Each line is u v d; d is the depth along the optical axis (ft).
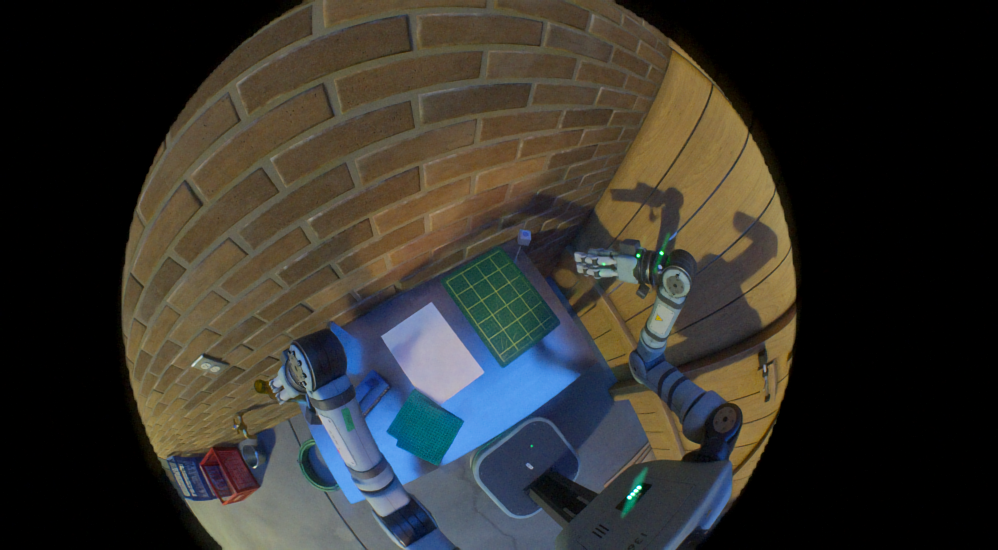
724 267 1.587
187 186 0.477
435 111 0.989
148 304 0.559
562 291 4.978
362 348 2.239
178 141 0.264
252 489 2.998
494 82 0.953
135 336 0.468
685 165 1.544
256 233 0.973
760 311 1.153
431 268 2.354
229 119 0.433
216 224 0.747
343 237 1.412
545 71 0.953
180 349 1.007
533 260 3.765
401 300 2.414
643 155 1.984
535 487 2.957
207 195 0.600
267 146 0.666
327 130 0.794
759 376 1.085
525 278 2.526
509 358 2.245
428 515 1.047
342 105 0.732
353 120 0.825
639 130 1.821
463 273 2.520
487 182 1.685
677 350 2.689
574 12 0.502
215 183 0.596
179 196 0.463
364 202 1.280
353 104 0.756
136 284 0.392
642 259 1.259
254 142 0.606
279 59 0.368
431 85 0.848
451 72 0.816
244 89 0.373
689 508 0.450
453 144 1.245
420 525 0.990
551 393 2.149
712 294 1.868
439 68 0.773
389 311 2.372
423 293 2.446
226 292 1.088
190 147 0.358
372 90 0.741
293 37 0.312
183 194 0.479
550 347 2.300
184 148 0.329
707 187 1.414
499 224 2.326
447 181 1.502
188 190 0.493
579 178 2.259
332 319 2.107
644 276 1.265
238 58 0.202
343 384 1.014
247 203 0.809
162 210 0.407
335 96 0.678
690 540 0.267
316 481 3.465
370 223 1.461
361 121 0.851
